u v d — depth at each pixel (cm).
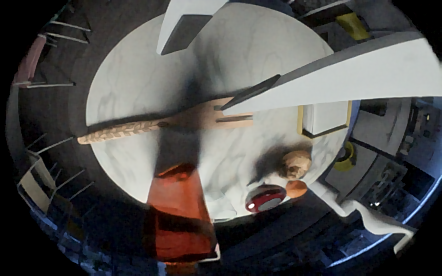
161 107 17.6
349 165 124.7
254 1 31.8
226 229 174.5
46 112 44.8
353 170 130.8
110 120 15.7
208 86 18.2
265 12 14.7
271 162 27.0
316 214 141.8
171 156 20.7
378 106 89.8
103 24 39.7
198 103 18.8
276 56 18.8
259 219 184.0
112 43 52.9
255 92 5.3
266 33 16.7
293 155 25.3
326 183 52.4
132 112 16.5
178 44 5.8
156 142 19.2
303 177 33.5
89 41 42.5
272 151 25.9
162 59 14.9
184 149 20.9
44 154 49.9
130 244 153.8
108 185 91.7
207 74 17.5
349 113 23.8
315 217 139.5
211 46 15.9
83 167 77.3
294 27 16.9
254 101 5.6
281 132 24.7
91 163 79.5
